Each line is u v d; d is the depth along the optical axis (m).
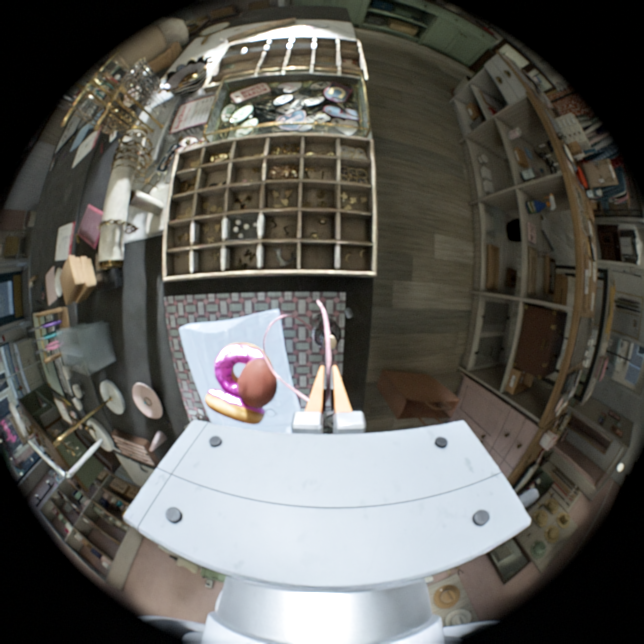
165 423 0.349
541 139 0.414
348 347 0.340
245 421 0.259
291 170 0.258
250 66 0.177
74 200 0.191
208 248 0.275
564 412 0.593
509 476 0.665
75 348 0.285
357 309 0.327
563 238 1.253
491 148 0.866
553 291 0.785
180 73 0.127
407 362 1.362
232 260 0.289
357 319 0.331
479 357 1.288
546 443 0.517
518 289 1.328
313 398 0.112
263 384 0.246
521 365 0.815
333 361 0.342
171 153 0.226
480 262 1.136
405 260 1.201
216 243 0.259
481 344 1.263
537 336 0.708
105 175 0.203
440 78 0.764
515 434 0.748
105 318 0.285
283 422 0.363
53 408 0.667
